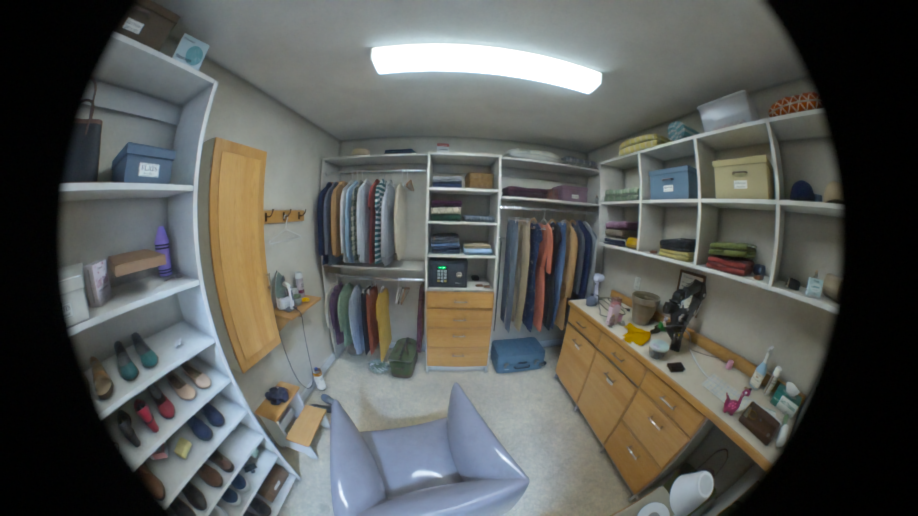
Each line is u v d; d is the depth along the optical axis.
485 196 2.279
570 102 1.212
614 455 0.705
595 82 0.840
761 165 0.250
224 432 0.331
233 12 0.251
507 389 1.774
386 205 1.794
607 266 1.918
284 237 1.394
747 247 0.378
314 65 0.821
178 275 0.409
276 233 1.297
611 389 1.007
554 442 1.078
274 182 1.231
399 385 1.806
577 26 0.540
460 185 1.914
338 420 0.693
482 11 0.567
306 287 1.686
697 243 0.700
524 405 1.538
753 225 0.411
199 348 0.383
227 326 0.664
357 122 1.720
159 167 0.246
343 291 1.956
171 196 0.404
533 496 0.658
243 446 0.405
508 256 2.091
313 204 1.795
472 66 0.895
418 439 0.831
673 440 0.380
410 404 1.568
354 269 2.338
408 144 2.206
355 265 1.986
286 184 1.374
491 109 1.507
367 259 1.979
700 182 0.658
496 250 1.918
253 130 0.927
